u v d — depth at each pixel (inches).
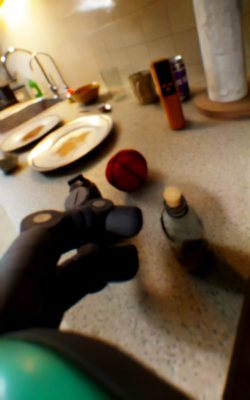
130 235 4.46
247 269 6.82
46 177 16.74
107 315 7.03
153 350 5.91
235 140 12.74
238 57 14.17
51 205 13.33
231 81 14.96
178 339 5.93
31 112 53.40
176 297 6.81
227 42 13.64
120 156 11.35
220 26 13.23
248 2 16.91
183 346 5.77
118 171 10.58
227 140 13.01
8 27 51.46
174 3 20.93
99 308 7.29
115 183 10.80
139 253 8.55
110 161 11.74
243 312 6.36
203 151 12.87
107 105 28.45
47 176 16.83
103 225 4.50
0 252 54.89
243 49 14.23
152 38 25.09
